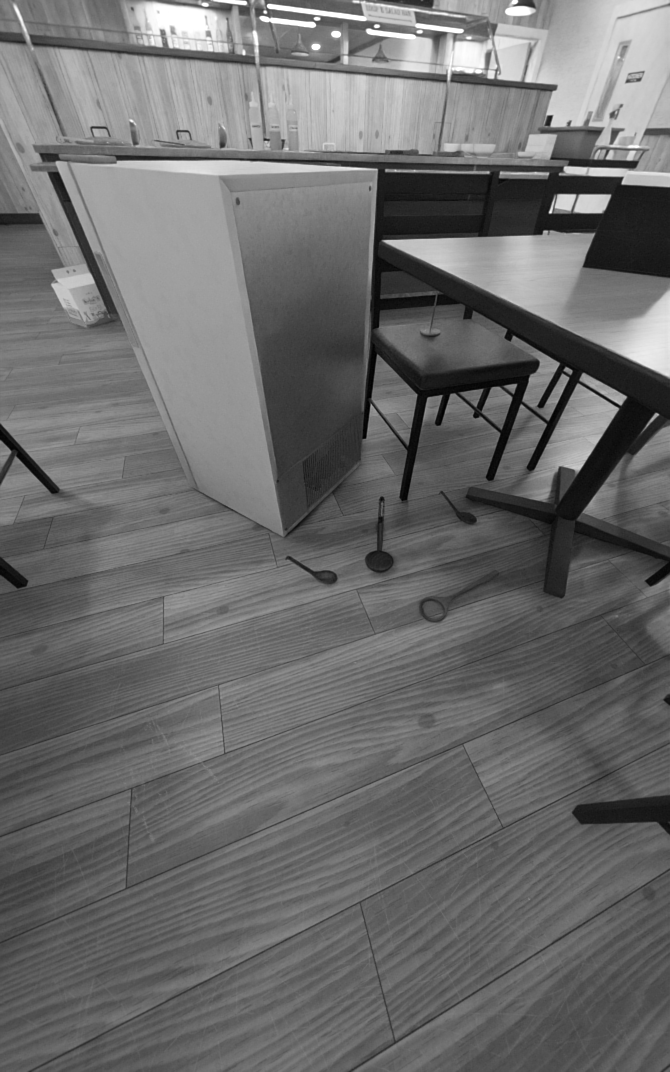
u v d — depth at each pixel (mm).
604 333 406
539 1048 512
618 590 1056
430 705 824
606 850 660
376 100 2433
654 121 4515
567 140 2534
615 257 615
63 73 1967
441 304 2939
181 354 840
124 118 2141
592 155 2357
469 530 1207
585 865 645
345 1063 500
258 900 605
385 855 648
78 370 1957
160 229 645
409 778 728
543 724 803
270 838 659
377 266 1088
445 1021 526
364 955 567
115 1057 498
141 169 589
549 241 822
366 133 2532
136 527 1178
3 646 894
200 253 629
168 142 1868
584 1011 535
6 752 741
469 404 1395
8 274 3255
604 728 800
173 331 804
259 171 613
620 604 1023
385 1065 499
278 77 2224
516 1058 506
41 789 700
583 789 722
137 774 721
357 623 961
